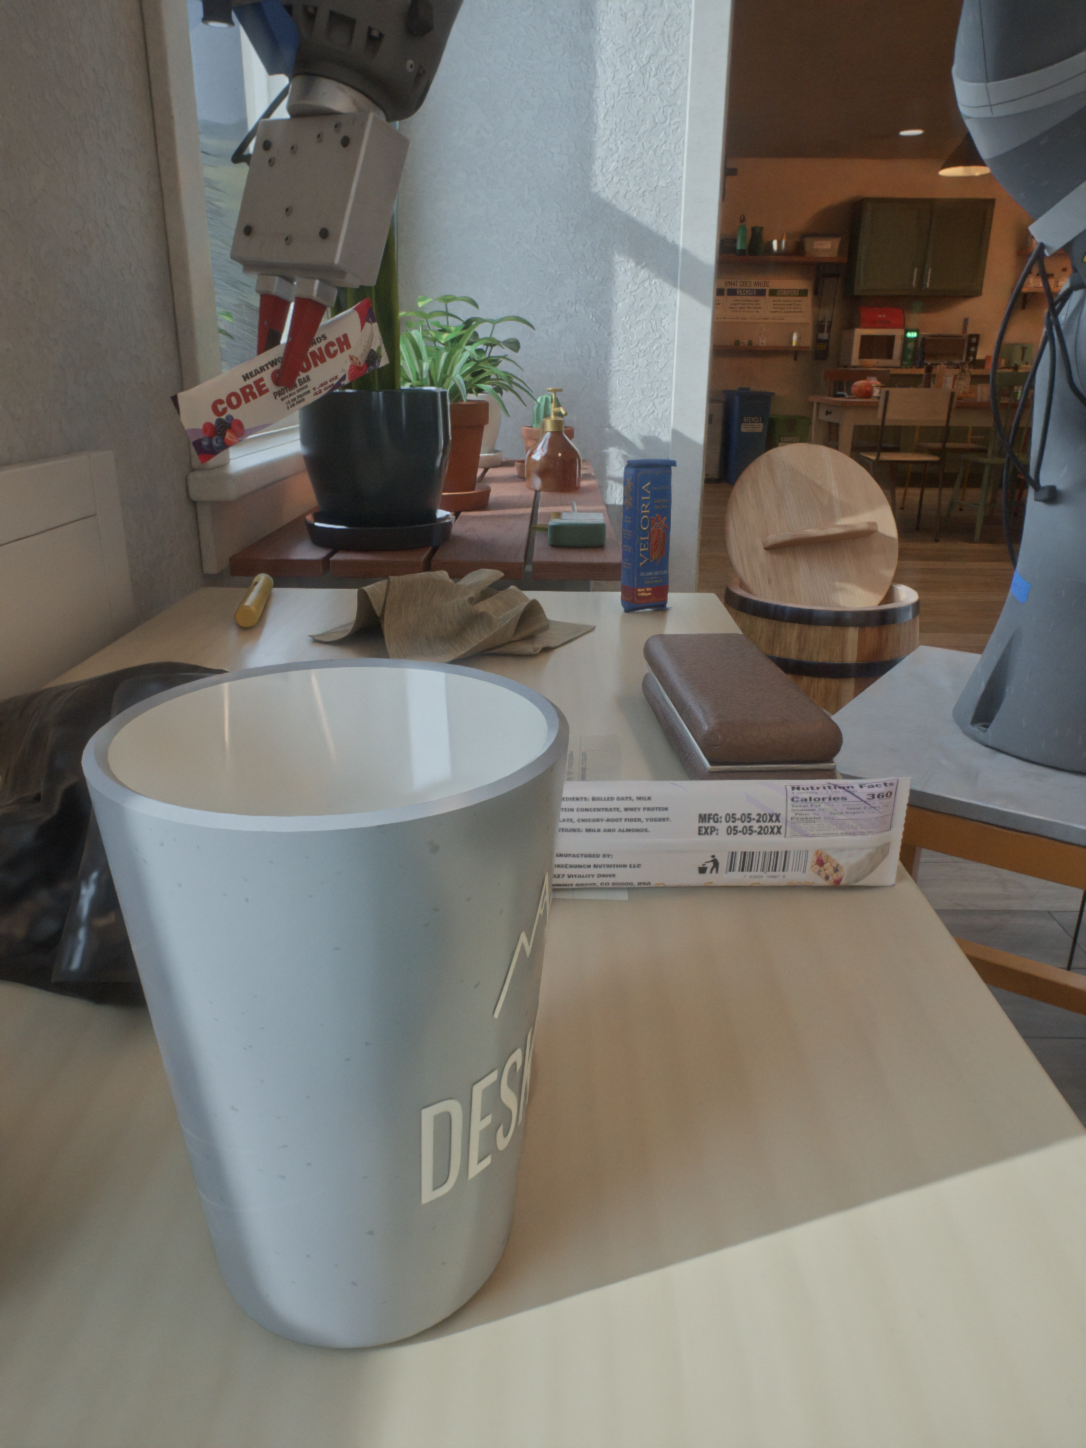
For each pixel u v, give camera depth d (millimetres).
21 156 612
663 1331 197
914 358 7803
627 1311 201
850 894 361
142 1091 260
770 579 2047
